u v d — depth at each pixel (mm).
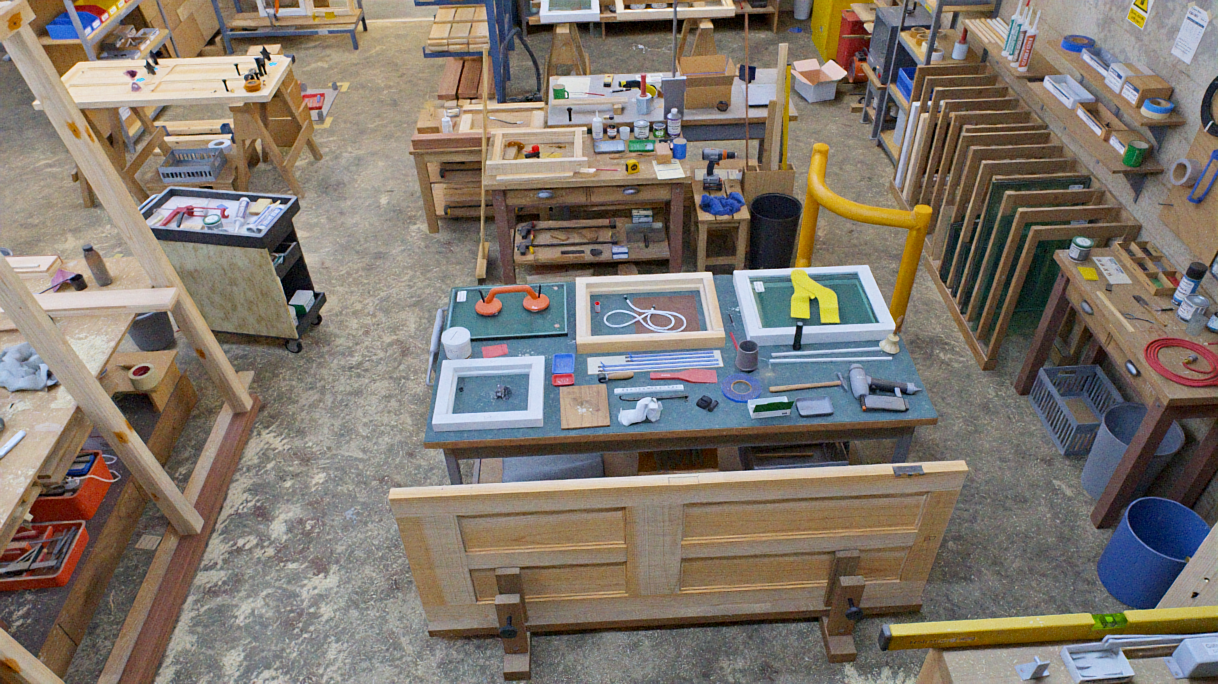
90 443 3866
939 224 5054
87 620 3452
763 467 3495
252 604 3550
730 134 5161
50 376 3286
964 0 5328
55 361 3068
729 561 3202
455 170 5515
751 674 3277
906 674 3266
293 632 3450
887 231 5608
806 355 3385
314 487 4027
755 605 3370
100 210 5991
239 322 4616
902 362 3343
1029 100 4969
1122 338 3452
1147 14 3879
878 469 2899
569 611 3345
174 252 4357
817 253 5430
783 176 5141
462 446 3088
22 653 2684
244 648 3399
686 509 2982
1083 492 3923
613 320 3576
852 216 3892
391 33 8485
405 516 2907
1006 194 4226
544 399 3221
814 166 4174
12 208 6033
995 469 4038
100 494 3665
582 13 6397
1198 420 3671
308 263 5446
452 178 5472
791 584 3312
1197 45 3570
